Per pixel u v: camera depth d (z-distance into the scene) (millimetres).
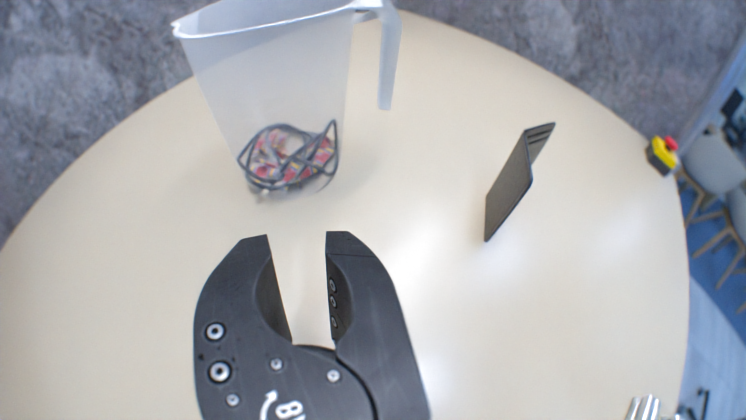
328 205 293
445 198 313
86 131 296
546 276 266
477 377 205
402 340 79
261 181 264
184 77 434
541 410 185
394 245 273
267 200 289
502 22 607
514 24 589
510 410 187
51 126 220
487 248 280
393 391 64
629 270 277
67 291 180
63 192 256
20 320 125
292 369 66
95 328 171
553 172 364
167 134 342
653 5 293
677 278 273
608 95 534
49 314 154
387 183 317
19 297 141
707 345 808
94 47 228
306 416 55
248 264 105
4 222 162
